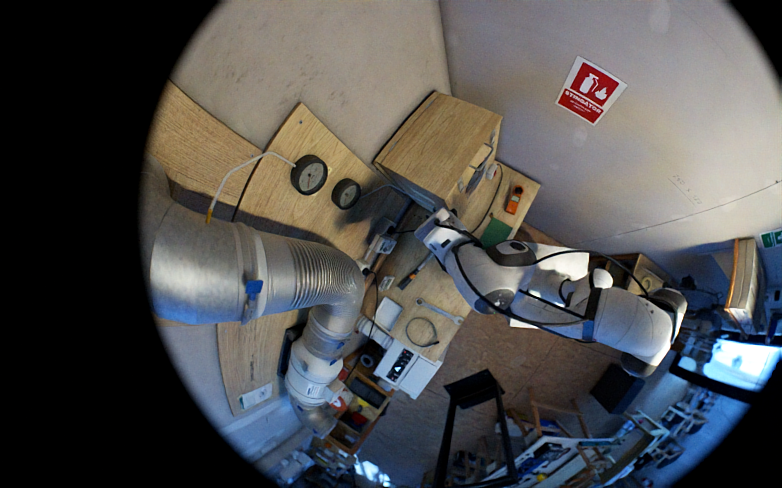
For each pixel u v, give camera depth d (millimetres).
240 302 117
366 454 1114
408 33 360
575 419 1330
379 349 1540
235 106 122
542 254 963
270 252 195
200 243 69
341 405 768
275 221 305
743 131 127
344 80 313
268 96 176
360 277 467
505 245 385
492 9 321
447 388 1502
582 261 950
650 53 213
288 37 133
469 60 537
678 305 235
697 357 750
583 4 207
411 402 1451
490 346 1619
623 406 953
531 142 796
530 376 1528
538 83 502
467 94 712
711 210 383
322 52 218
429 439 1301
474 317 1687
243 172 189
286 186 304
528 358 1579
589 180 787
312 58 209
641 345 207
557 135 669
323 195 427
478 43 454
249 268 142
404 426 1347
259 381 249
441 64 568
